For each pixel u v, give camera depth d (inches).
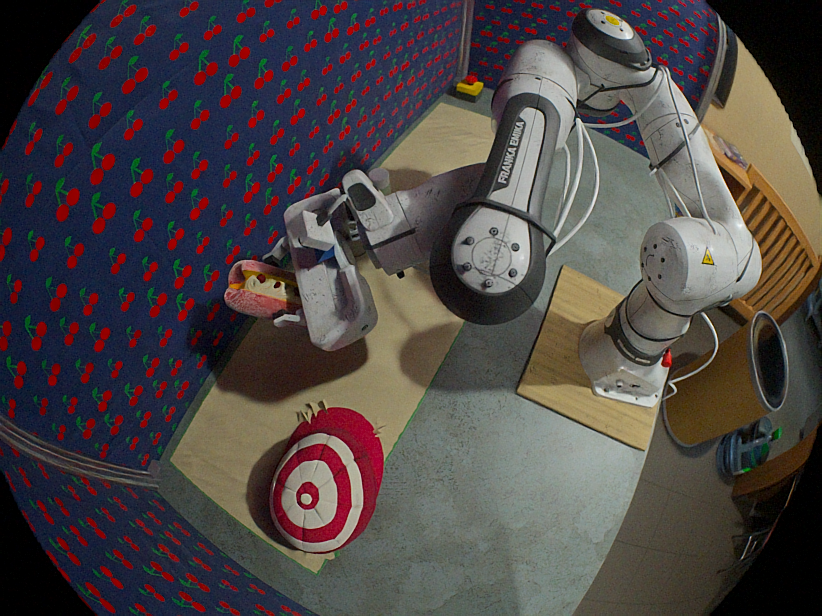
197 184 16.71
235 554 18.77
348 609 17.33
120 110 9.67
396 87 30.66
